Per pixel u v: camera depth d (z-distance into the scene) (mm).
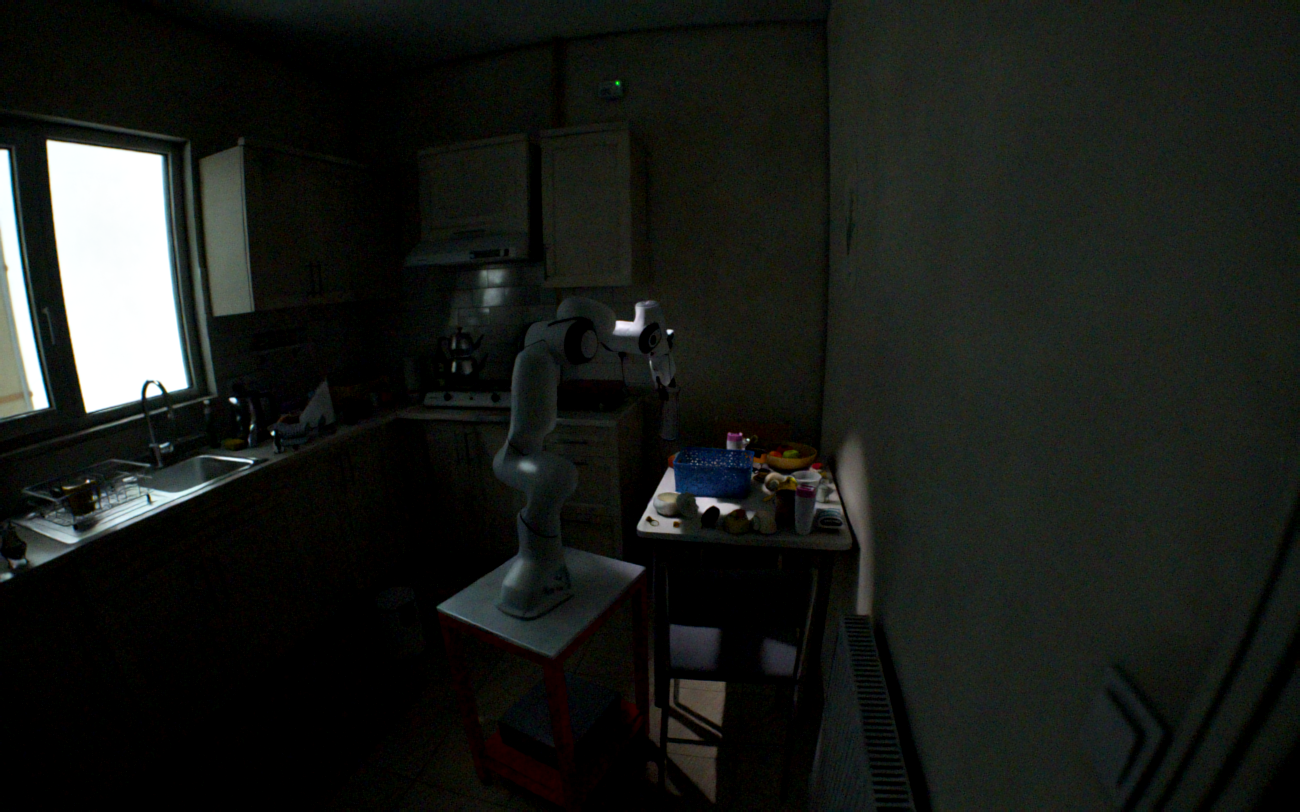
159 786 1257
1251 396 229
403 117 2634
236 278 1898
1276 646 186
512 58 2440
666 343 1734
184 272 1888
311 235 2185
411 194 2749
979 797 528
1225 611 237
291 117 2248
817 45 2158
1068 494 442
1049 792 391
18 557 930
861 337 1606
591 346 1274
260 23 1739
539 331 1292
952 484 774
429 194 2407
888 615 1093
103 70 1319
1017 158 529
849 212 1794
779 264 2487
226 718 1582
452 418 2452
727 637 1505
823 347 2551
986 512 637
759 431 2555
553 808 1409
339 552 2178
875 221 1366
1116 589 352
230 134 1925
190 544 1445
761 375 2650
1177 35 253
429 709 1787
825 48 2154
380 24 1971
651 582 2710
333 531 2143
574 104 2455
